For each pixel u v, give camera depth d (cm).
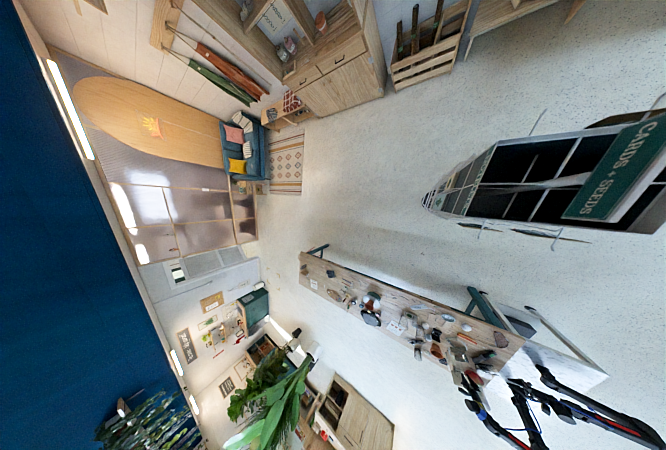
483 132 133.6
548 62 107.6
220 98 232.1
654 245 98.5
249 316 447.9
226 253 424.3
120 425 197.4
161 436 270.4
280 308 465.3
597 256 112.1
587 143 29.7
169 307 313.8
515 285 141.6
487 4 101.9
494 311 129.0
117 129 203.6
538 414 103.2
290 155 291.3
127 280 182.2
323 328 347.4
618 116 25.8
